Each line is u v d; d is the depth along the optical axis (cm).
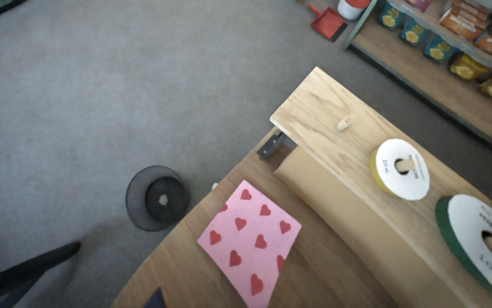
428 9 141.1
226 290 42.2
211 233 40.4
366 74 173.0
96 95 154.2
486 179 129.2
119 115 147.2
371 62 177.7
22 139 131.6
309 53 183.7
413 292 38.0
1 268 101.3
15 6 197.8
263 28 196.9
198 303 41.2
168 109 152.4
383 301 42.8
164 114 150.1
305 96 37.8
